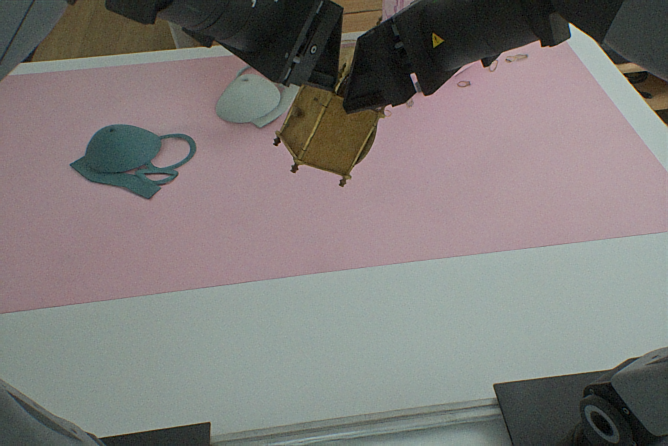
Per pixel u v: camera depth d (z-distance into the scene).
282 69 0.382
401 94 0.459
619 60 1.631
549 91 1.057
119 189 0.929
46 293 0.789
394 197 0.885
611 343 0.693
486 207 0.860
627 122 0.982
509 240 0.812
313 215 0.867
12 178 0.961
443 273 0.778
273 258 0.811
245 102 1.029
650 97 1.835
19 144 1.025
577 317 0.720
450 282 0.767
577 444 0.571
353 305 0.748
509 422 0.606
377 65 0.454
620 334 0.701
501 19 0.402
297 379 0.679
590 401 0.490
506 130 0.985
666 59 0.301
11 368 0.712
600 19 0.329
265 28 0.373
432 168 0.928
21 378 0.702
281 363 0.695
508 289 0.754
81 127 1.052
